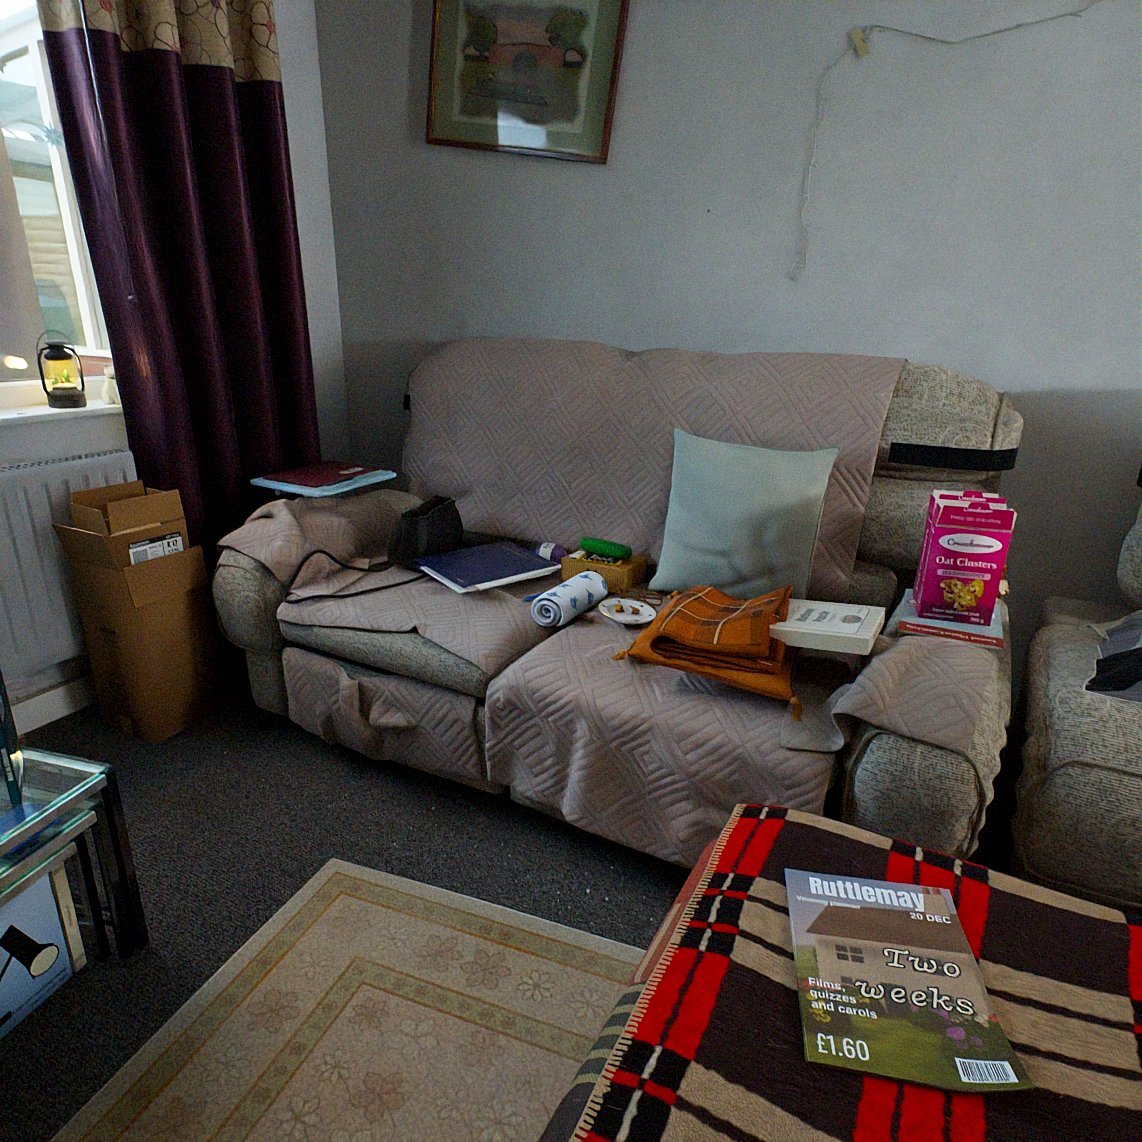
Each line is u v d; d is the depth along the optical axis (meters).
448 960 1.508
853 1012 0.859
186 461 2.314
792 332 2.245
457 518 2.376
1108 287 1.877
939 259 2.023
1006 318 1.991
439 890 1.682
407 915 1.614
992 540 1.545
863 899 1.020
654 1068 0.800
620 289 2.454
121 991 1.441
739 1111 0.760
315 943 1.542
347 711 1.942
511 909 1.637
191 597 2.229
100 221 2.134
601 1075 0.801
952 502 1.596
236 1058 1.312
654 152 2.285
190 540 2.387
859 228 2.089
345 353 3.067
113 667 2.187
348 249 2.914
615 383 2.253
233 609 2.120
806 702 1.528
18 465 2.076
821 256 2.152
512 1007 1.412
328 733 2.070
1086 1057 0.825
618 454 2.259
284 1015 1.390
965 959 0.932
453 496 2.554
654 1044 0.827
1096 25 1.757
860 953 0.937
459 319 2.770
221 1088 1.264
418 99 2.599
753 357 2.128
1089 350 1.929
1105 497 2.001
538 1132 1.206
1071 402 1.977
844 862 1.095
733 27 2.096
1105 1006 0.885
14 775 1.280
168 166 2.204
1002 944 0.965
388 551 2.214
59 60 2.018
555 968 1.495
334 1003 1.414
